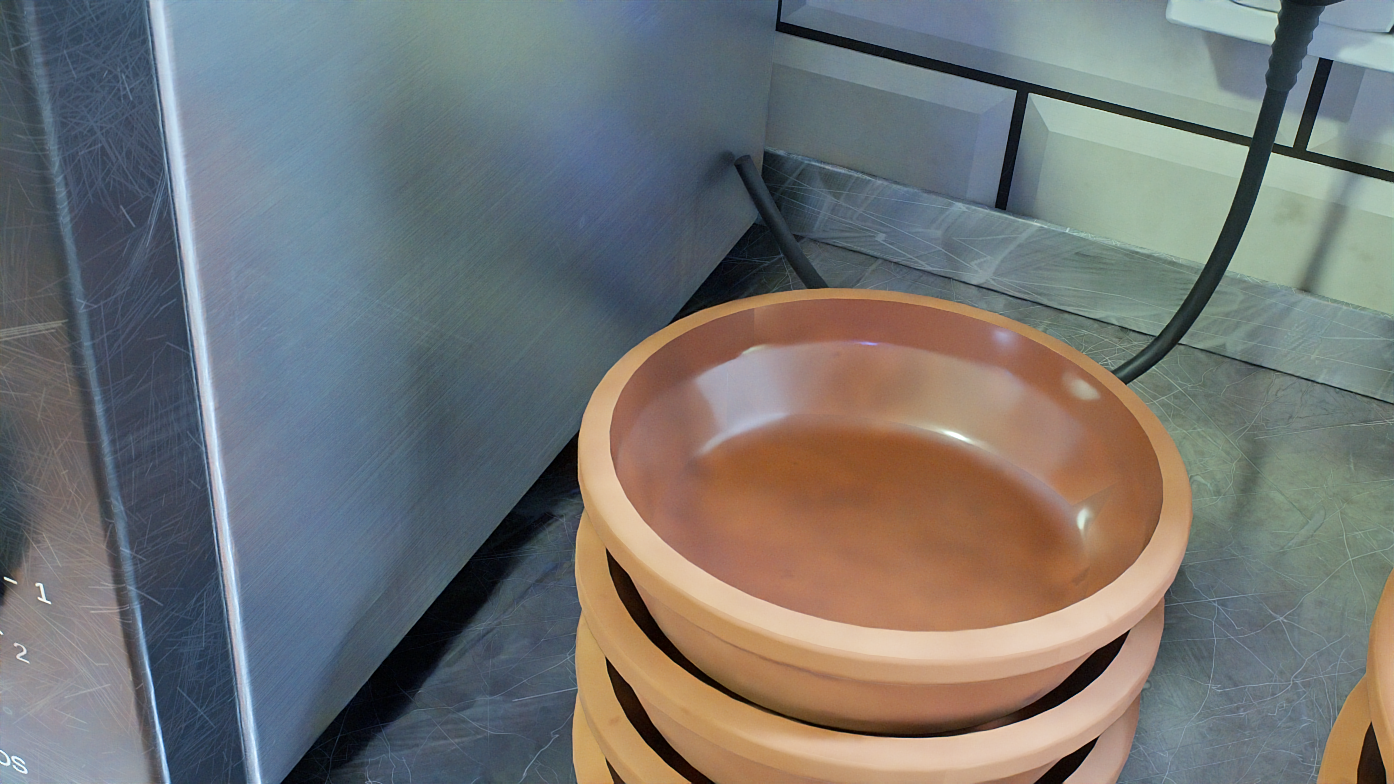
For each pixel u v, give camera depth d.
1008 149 0.684
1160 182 0.660
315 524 0.438
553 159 0.506
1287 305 0.656
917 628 0.403
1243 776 0.508
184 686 0.403
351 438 0.442
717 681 0.391
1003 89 0.670
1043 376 0.446
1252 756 0.514
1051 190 0.681
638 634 0.393
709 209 0.647
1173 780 0.505
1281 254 0.656
